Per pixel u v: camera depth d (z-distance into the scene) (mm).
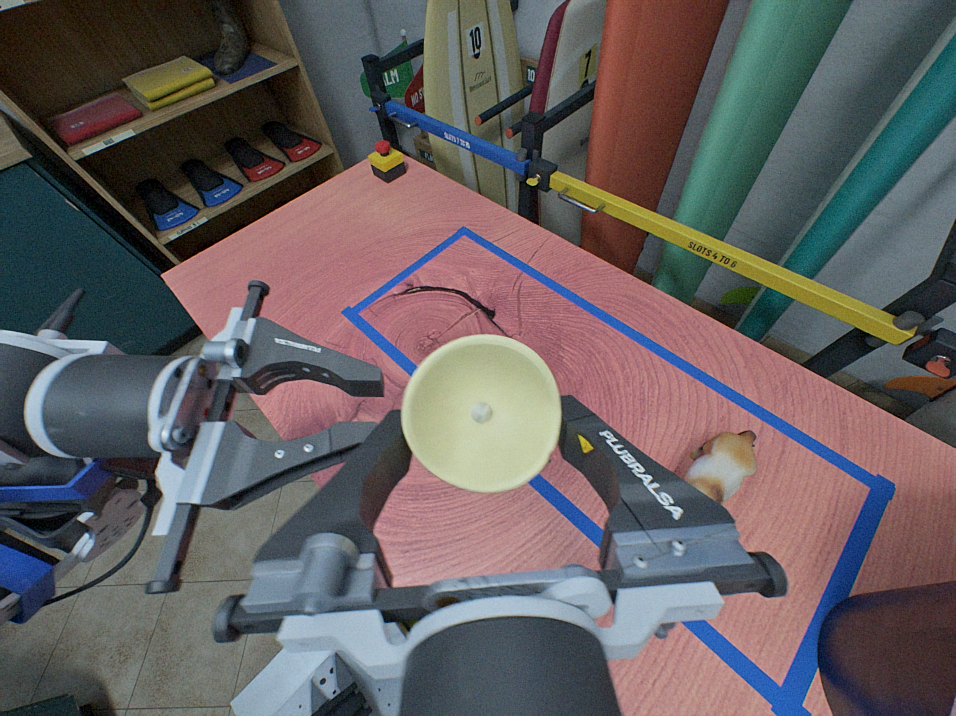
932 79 463
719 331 639
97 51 1269
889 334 567
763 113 678
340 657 694
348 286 760
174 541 160
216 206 1484
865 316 573
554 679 73
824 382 575
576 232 1472
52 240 1172
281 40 1360
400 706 83
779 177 1112
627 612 101
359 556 115
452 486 531
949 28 460
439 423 181
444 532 499
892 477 496
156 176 1580
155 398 167
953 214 913
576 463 169
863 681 339
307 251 828
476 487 171
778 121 813
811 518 477
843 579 440
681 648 417
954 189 885
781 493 495
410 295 735
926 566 441
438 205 884
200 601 1180
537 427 176
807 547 460
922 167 898
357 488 138
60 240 1186
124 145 1453
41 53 1188
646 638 99
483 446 185
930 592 329
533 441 174
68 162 1106
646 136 923
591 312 680
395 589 112
